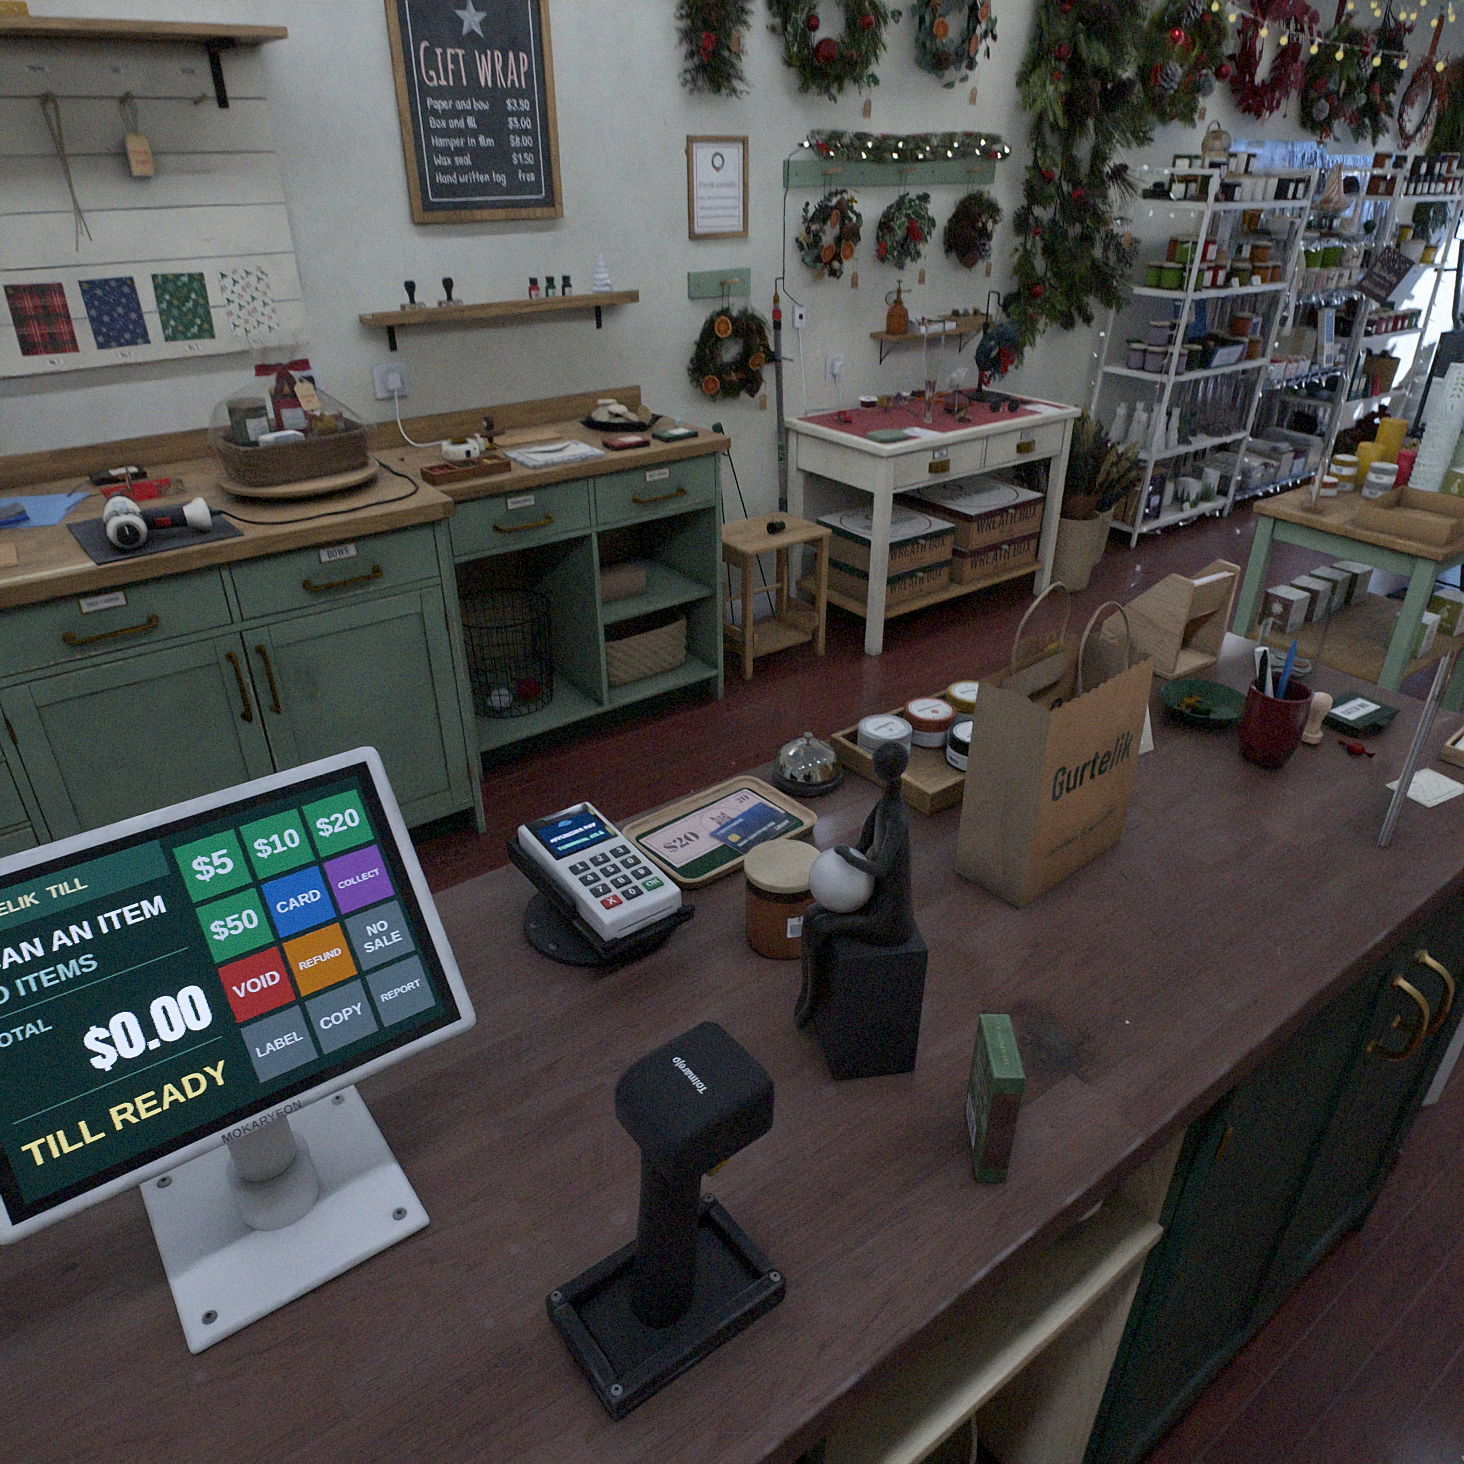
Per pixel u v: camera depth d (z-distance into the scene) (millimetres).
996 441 3693
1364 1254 1711
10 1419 619
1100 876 1093
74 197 2219
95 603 1998
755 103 3198
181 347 2515
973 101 3657
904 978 809
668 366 3378
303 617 2258
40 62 2151
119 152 2293
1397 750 1321
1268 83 4555
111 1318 675
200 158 2388
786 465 3838
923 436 3487
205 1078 607
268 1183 708
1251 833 1161
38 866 586
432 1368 650
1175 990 945
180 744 2210
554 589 3200
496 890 1071
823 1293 694
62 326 2354
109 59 2218
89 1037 583
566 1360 655
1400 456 2711
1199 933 1013
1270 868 1105
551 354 3121
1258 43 4515
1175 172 4100
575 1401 633
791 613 3748
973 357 4206
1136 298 4689
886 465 3404
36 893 583
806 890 947
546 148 2862
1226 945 998
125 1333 666
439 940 689
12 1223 550
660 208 3147
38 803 2117
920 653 3756
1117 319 4665
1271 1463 1435
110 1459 600
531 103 2791
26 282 2284
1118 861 1116
